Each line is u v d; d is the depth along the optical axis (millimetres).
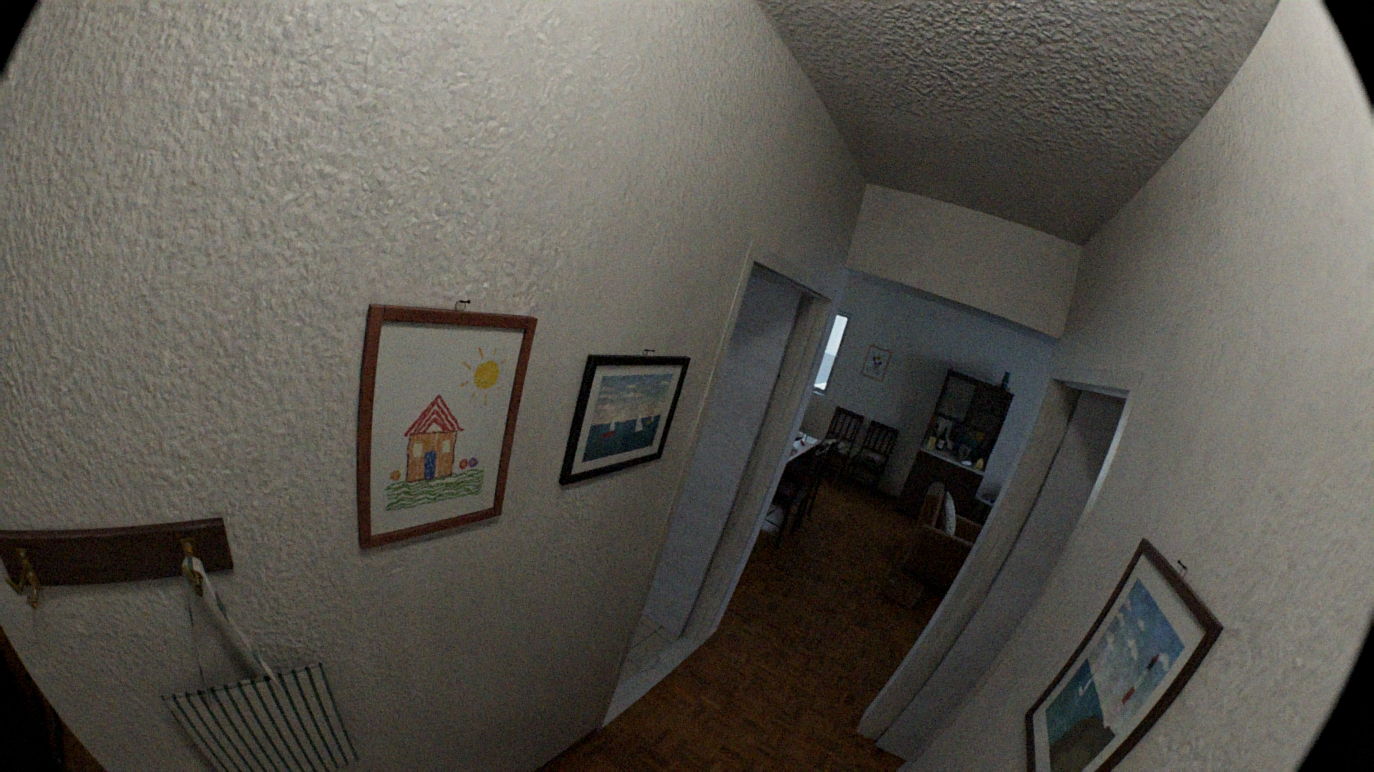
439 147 468
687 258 978
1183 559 314
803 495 3829
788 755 1626
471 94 471
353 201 406
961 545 3184
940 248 1751
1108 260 1022
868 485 5701
